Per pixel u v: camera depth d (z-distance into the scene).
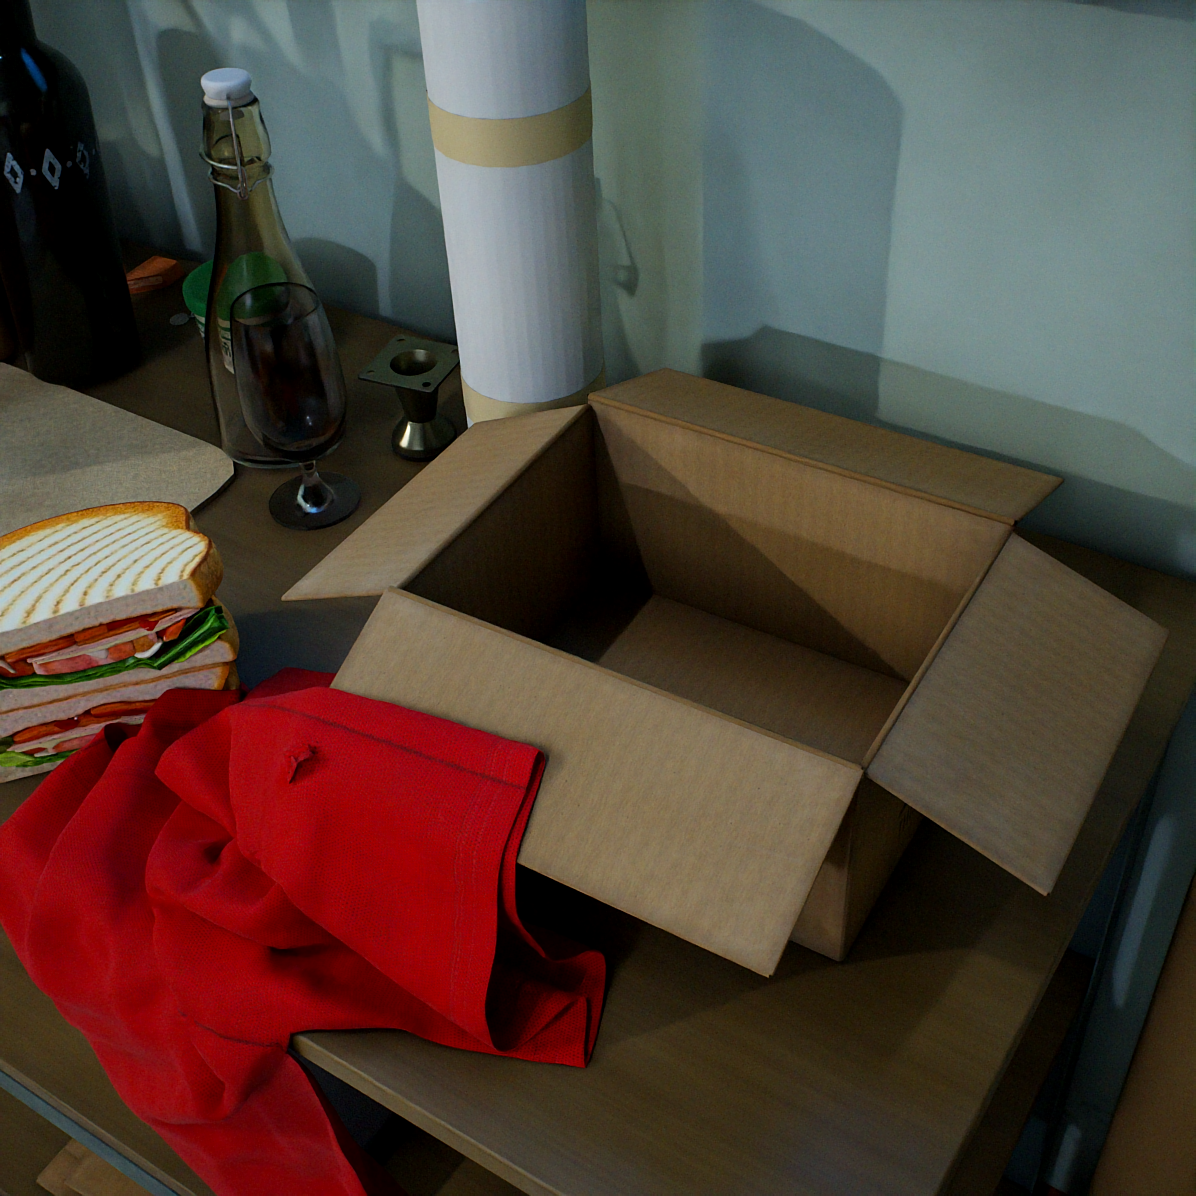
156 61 1.044
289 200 1.051
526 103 0.713
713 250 0.873
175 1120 0.674
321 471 0.922
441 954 0.607
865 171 0.789
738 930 0.545
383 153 0.974
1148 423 0.782
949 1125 0.580
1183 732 0.885
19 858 0.696
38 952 0.687
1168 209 0.711
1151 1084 0.895
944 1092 0.591
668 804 0.574
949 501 0.677
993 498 0.688
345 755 0.615
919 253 0.799
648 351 0.946
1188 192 0.702
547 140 0.729
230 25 0.985
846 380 0.873
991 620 0.629
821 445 0.728
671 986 0.633
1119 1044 1.077
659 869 0.563
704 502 0.755
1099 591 0.656
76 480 0.921
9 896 0.707
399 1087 0.604
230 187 0.829
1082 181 0.727
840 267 0.831
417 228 0.997
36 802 0.711
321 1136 0.672
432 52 0.713
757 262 0.860
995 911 0.654
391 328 1.045
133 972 0.657
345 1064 0.613
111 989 0.665
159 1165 0.941
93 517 0.743
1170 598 0.800
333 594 0.683
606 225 0.906
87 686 0.721
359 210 1.017
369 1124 0.916
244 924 0.632
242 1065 0.629
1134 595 0.803
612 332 0.953
